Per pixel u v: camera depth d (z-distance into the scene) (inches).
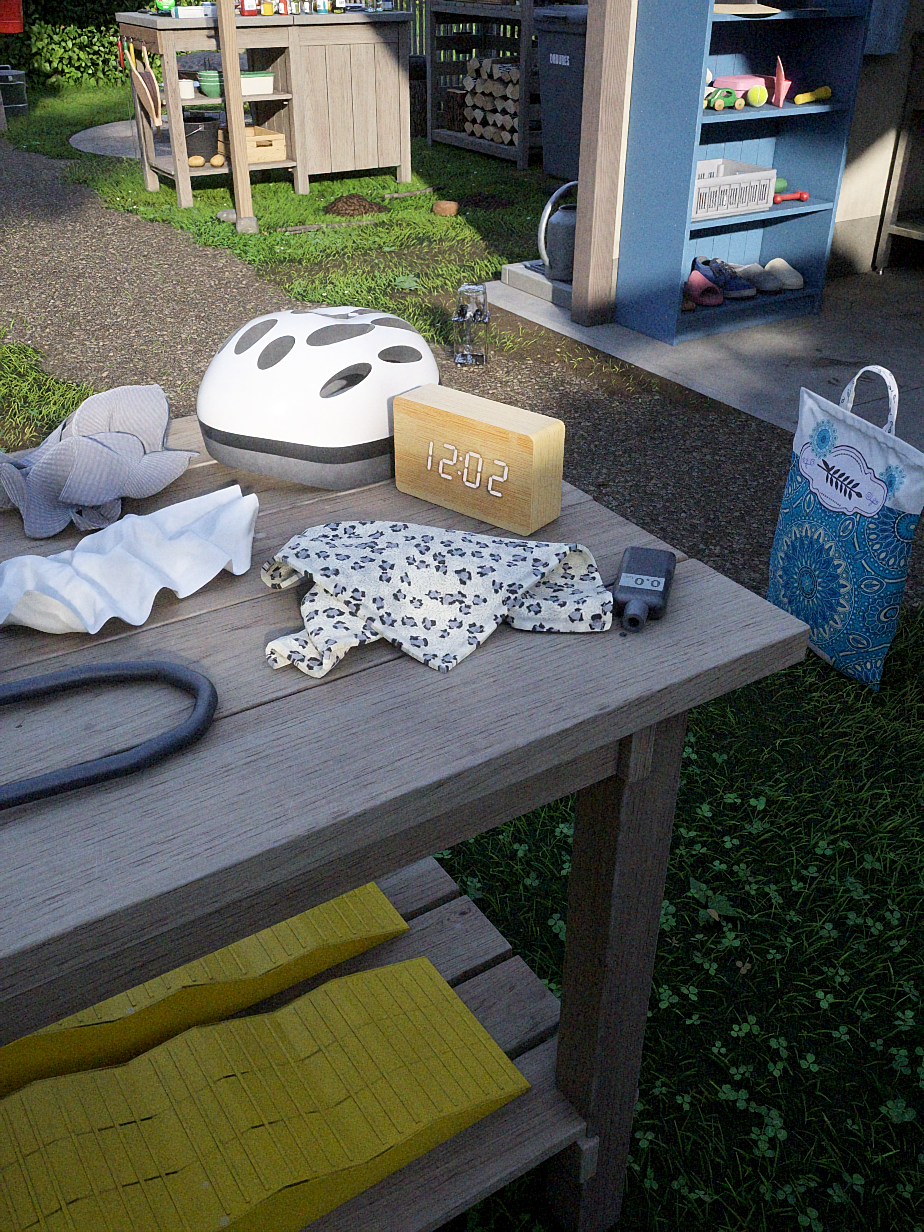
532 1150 41.58
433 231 206.85
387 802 25.60
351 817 25.17
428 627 31.14
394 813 25.90
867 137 170.09
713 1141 50.94
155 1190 37.05
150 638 31.25
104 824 24.74
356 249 196.32
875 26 155.97
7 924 22.22
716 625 32.11
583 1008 40.11
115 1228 35.28
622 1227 47.65
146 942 25.82
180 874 23.44
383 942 50.14
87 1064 43.38
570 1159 43.70
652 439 122.75
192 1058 41.71
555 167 252.31
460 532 34.06
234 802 25.40
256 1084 41.22
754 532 103.66
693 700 30.53
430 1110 41.27
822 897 64.17
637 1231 47.51
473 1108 41.95
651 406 131.42
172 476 38.71
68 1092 39.53
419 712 28.40
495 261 187.57
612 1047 40.55
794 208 150.56
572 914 38.82
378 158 243.05
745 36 148.42
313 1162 38.79
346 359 38.69
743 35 148.17
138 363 142.91
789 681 82.85
